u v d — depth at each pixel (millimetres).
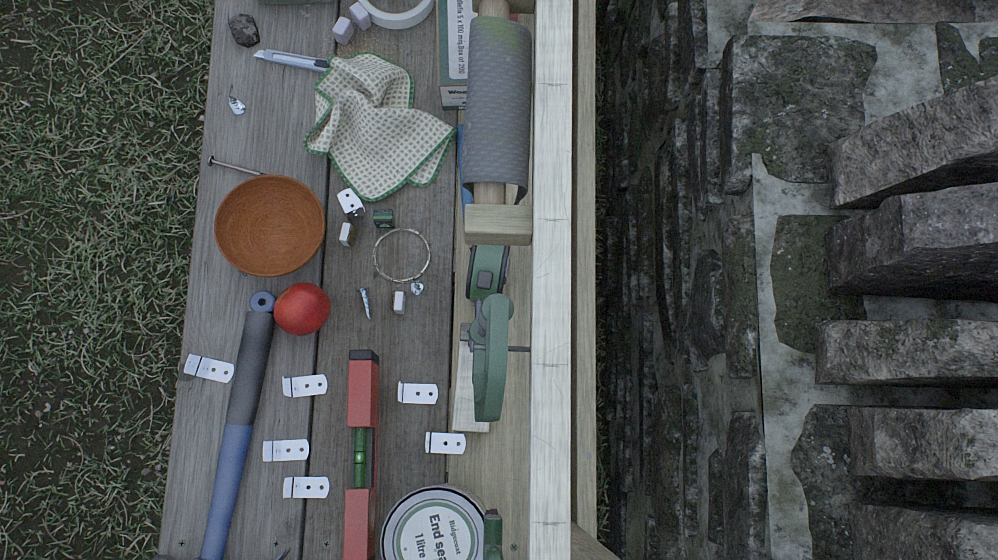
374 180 1045
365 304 1011
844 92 933
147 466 1642
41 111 1790
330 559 960
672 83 1216
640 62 1504
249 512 969
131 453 1636
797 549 837
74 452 1647
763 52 943
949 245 720
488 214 618
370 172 1049
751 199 924
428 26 1098
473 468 981
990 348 704
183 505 970
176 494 973
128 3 1839
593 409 1028
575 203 1106
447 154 1061
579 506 1004
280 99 1074
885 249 773
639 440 1342
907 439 748
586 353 1042
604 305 1710
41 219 1742
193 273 1027
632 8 1508
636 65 1525
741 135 923
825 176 914
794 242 898
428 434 962
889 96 935
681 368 1178
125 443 1651
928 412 730
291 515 969
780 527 841
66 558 1606
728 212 989
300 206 1025
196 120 1788
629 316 1522
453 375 1003
